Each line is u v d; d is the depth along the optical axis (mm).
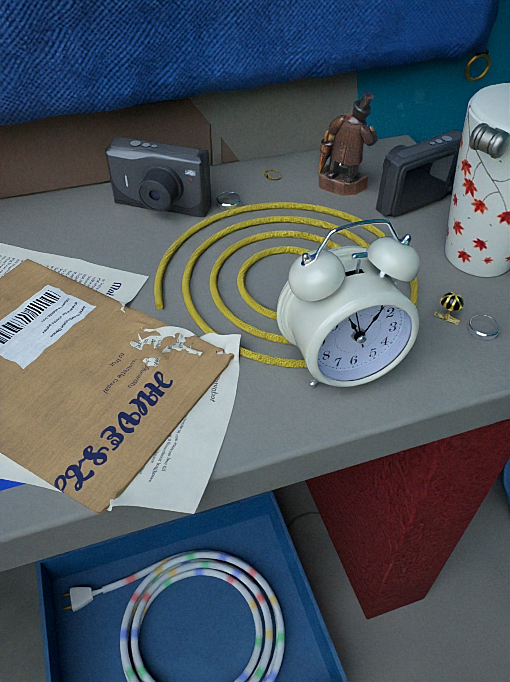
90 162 579
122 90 500
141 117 564
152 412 399
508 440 582
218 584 916
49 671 768
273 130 620
